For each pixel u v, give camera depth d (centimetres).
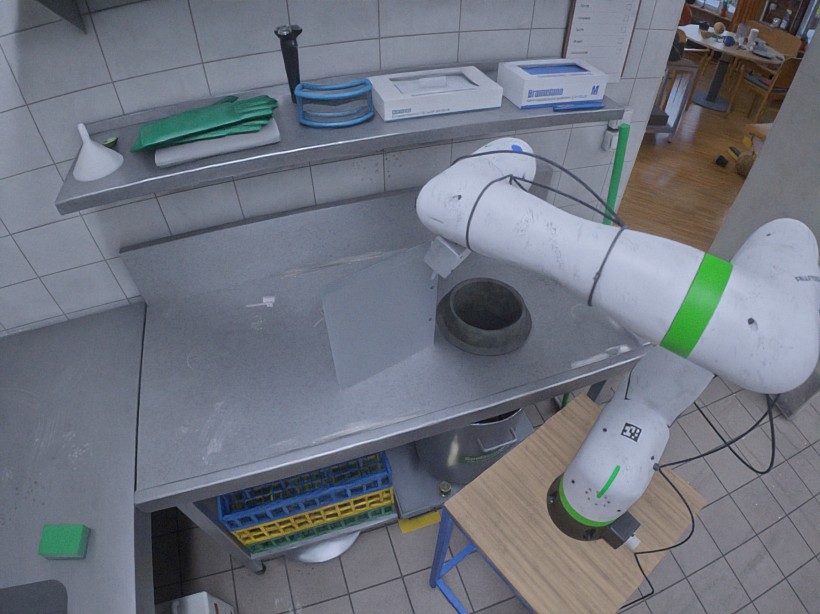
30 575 75.6
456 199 61.4
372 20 95.9
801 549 155.4
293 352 115.7
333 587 154.1
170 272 121.8
